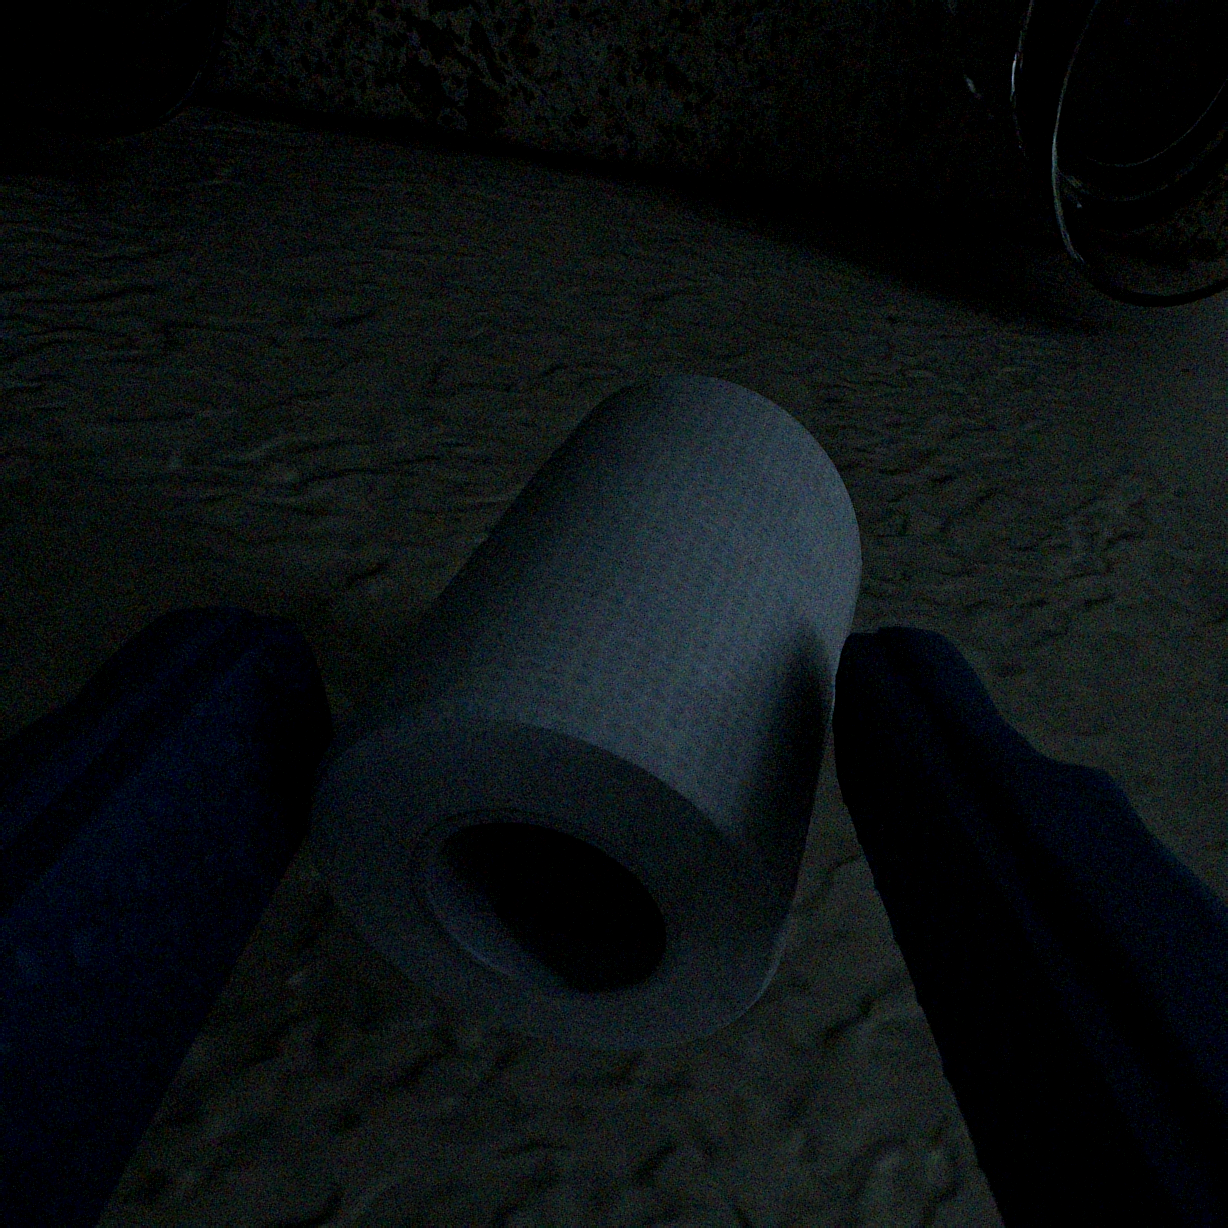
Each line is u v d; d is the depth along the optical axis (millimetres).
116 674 70
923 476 234
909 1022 147
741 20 265
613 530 87
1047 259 325
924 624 202
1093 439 261
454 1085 128
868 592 204
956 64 279
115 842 56
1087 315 305
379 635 171
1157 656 211
